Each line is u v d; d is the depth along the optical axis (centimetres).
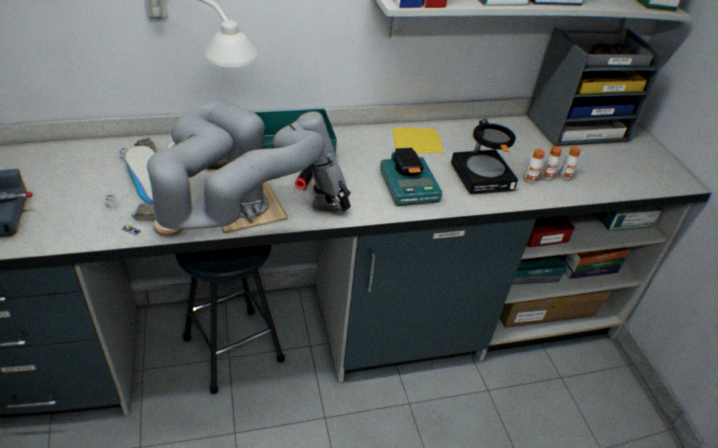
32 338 168.5
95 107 185.2
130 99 186.2
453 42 199.4
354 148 197.6
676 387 217.7
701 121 195.9
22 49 167.0
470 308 208.8
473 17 195.0
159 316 242.2
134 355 226.4
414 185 175.8
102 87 181.4
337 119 206.5
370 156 194.6
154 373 220.9
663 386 223.2
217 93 191.7
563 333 238.2
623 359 243.3
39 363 176.2
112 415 205.7
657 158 208.1
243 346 233.7
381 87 204.4
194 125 141.6
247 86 192.5
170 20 172.8
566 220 207.7
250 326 241.7
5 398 183.8
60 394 188.3
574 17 203.7
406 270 186.9
